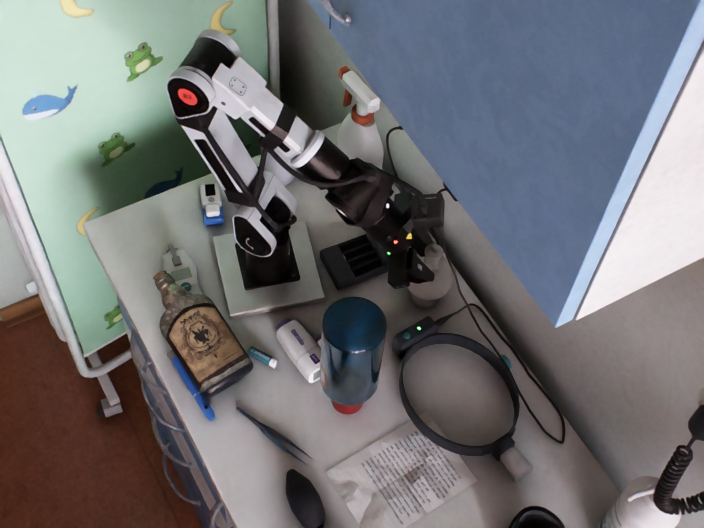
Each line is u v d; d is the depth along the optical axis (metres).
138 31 1.622
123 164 1.827
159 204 1.647
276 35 1.833
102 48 1.599
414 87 0.860
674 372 1.234
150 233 1.614
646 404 1.322
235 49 1.260
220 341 1.447
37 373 2.434
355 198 1.305
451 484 1.403
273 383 1.476
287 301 1.541
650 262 0.796
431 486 1.400
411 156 1.674
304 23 1.871
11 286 2.429
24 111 1.589
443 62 0.796
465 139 0.814
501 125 0.753
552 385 1.545
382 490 1.393
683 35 0.545
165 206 1.646
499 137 0.763
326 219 1.650
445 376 1.498
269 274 1.533
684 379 1.221
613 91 0.617
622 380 1.352
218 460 1.405
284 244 1.492
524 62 0.692
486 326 1.551
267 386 1.472
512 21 0.685
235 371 1.438
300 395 1.467
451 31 0.765
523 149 0.738
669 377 1.248
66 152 1.712
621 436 1.417
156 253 1.593
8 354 2.458
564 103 0.668
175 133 1.858
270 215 1.445
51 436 2.346
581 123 0.660
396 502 1.384
